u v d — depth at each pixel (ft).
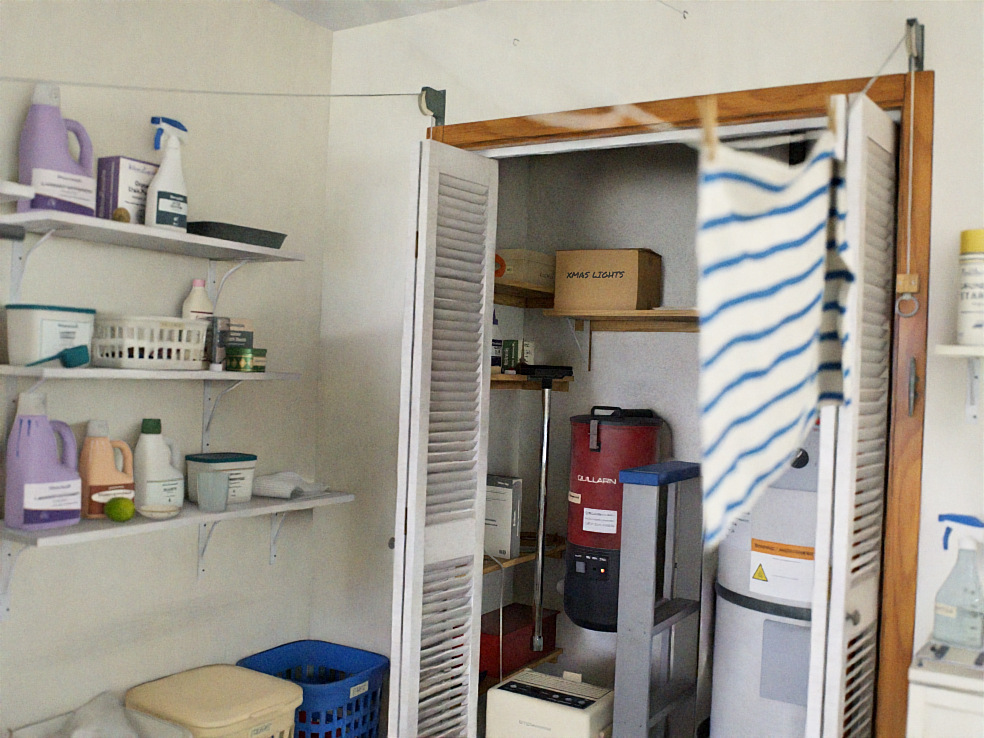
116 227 6.523
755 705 7.950
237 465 7.939
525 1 8.357
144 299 7.700
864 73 6.833
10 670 6.774
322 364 9.500
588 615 9.700
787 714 7.759
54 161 6.413
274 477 8.644
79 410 7.216
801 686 7.667
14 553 6.785
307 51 9.226
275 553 9.058
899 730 6.554
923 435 6.549
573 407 11.127
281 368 9.076
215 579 8.442
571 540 9.927
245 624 8.769
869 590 6.587
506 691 8.782
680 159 10.500
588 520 9.728
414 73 8.982
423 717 8.202
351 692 8.255
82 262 7.196
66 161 6.482
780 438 4.173
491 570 9.665
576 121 2.438
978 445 6.387
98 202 7.076
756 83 7.254
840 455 6.163
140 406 7.700
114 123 7.392
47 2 6.851
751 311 3.755
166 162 7.033
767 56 7.212
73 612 7.214
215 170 8.293
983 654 5.667
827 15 6.979
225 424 8.492
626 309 9.963
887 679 6.608
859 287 6.166
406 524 7.997
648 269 10.150
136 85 7.552
